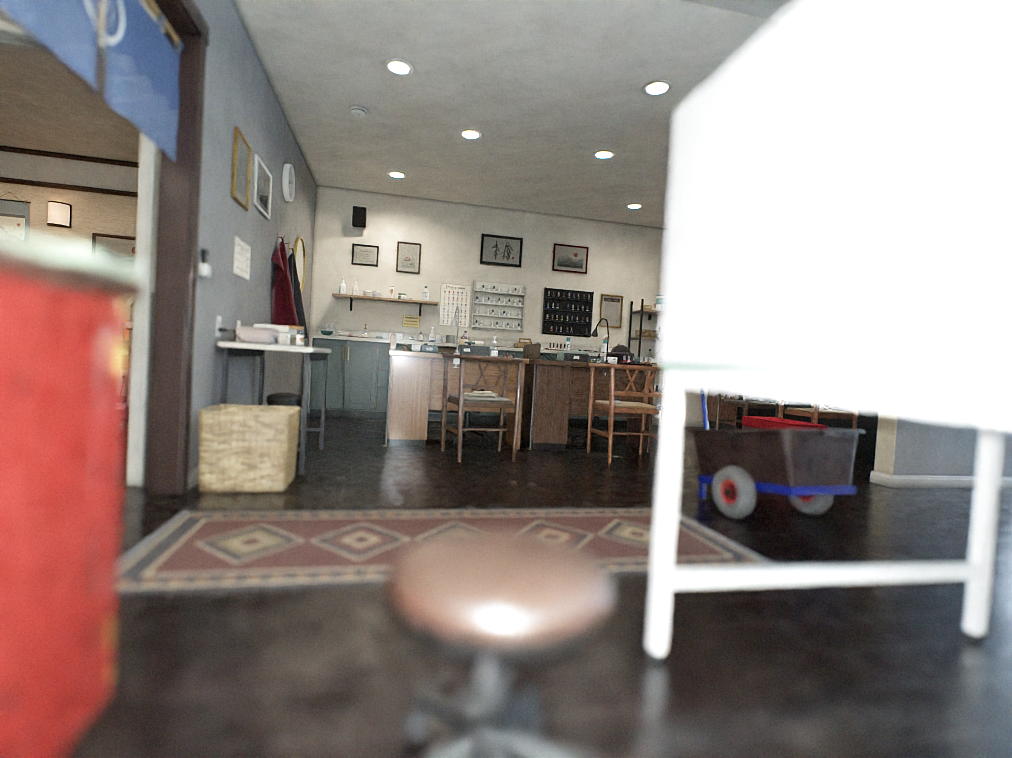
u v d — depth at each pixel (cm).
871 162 72.2
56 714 77.1
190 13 224.9
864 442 506.7
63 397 75.4
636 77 335.0
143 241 249.5
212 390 283.6
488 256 633.3
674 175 125.9
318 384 559.2
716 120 109.7
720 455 277.6
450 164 502.9
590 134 420.5
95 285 78.4
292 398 387.5
